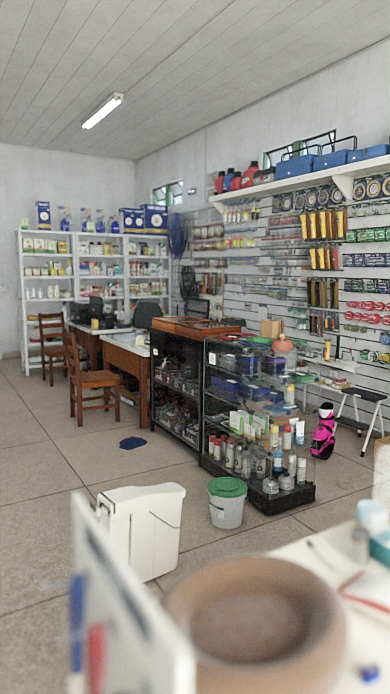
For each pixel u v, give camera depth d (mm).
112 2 3268
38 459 3636
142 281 8308
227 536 2619
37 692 1651
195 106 5369
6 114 5715
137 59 4164
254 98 5098
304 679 782
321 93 4372
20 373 6527
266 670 781
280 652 890
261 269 5326
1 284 7355
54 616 2010
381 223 3895
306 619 968
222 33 3688
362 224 4063
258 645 904
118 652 764
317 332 4555
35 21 3532
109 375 4559
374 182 3872
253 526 2723
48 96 5094
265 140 5117
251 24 3547
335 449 3891
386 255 3876
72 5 3310
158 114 5663
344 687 868
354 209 4125
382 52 3781
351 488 3204
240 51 3992
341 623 892
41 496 3054
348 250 4219
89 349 5714
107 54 4071
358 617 1042
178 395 4371
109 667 817
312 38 3755
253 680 766
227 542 2562
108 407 4474
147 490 2205
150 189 7725
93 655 738
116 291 6888
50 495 3068
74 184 7695
